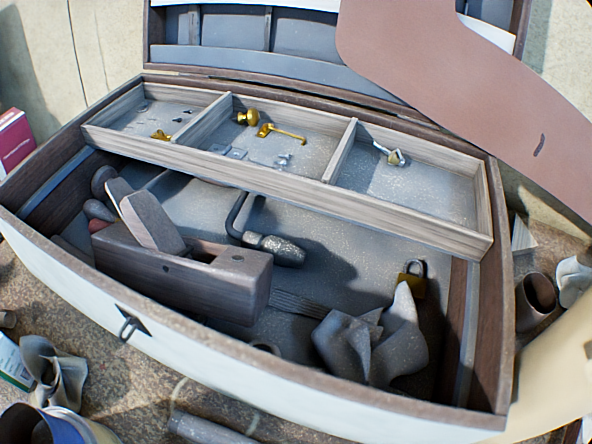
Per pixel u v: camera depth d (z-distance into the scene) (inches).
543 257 18.83
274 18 18.46
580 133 12.72
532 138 14.13
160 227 14.41
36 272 14.94
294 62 18.09
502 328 8.92
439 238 13.17
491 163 15.11
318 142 18.41
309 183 13.96
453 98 14.66
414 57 14.20
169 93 20.98
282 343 14.68
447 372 12.26
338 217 14.66
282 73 18.75
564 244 19.73
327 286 16.87
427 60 14.07
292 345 14.62
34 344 11.73
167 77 20.56
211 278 13.00
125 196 14.47
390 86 15.35
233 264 13.45
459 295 14.71
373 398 7.61
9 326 13.76
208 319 15.33
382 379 12.18
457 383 9.87
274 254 16.70
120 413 11.92
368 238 19.13
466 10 13.67
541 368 7.48
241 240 17.32
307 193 14.39
